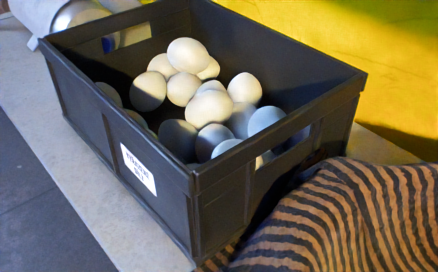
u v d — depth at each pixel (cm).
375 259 45.6
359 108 77.2
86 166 64.6
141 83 69.1
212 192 43.7
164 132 59.7
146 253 52.2
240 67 72.8
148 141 43.2
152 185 50.2
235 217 50.2
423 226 48.8
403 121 70.8
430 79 63.6
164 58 73.7
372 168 45.0
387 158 65.0
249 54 69.2
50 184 86.4
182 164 40.3
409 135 71.1
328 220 41.2
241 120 62.5
